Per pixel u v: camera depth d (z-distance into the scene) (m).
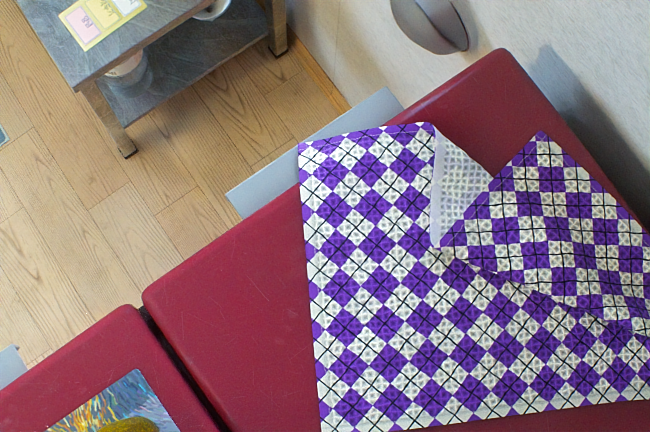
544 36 0.944
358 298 0.856
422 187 0.877
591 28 0.846
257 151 1.905
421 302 0.856
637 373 0.845
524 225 0.865
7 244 1.855
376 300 0.856
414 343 0.846
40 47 1.948
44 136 1.905
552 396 0.840
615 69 0.853
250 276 0.862
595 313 0.844
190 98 1.927
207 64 1.838
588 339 0.852
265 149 1.906
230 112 1.922
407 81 1.449
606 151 0.980
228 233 0.873
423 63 1.332
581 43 0.882
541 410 0.837
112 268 1.849
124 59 1.480
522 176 0.883
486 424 0.836
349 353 0.845
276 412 0.836
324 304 0.854
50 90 1.927
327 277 0.860
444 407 0.836
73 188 1.882
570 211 0.877
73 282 1.841
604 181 0.888
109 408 0.832
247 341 0.849
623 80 0.852
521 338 0.851
